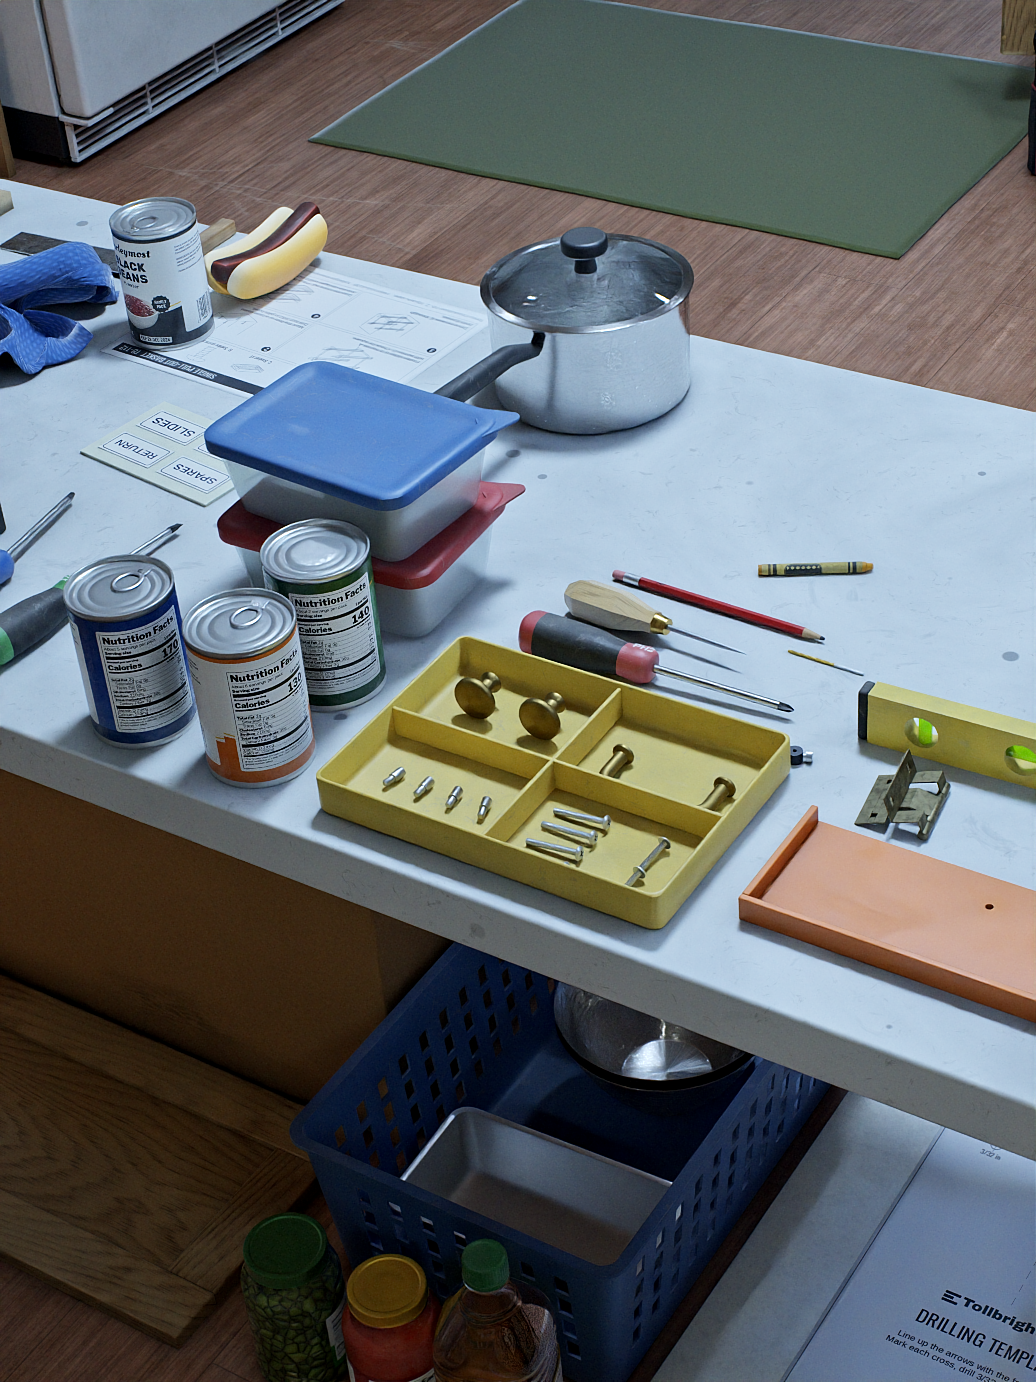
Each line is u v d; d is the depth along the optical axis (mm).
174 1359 2161
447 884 1523
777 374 2007
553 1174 2252
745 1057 2273
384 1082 2300
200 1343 2173
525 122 4263
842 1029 1395
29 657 1760
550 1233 2236
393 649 1733
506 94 4369
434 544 1716
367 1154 2203
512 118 4282
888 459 1887
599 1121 2348
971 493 1839
